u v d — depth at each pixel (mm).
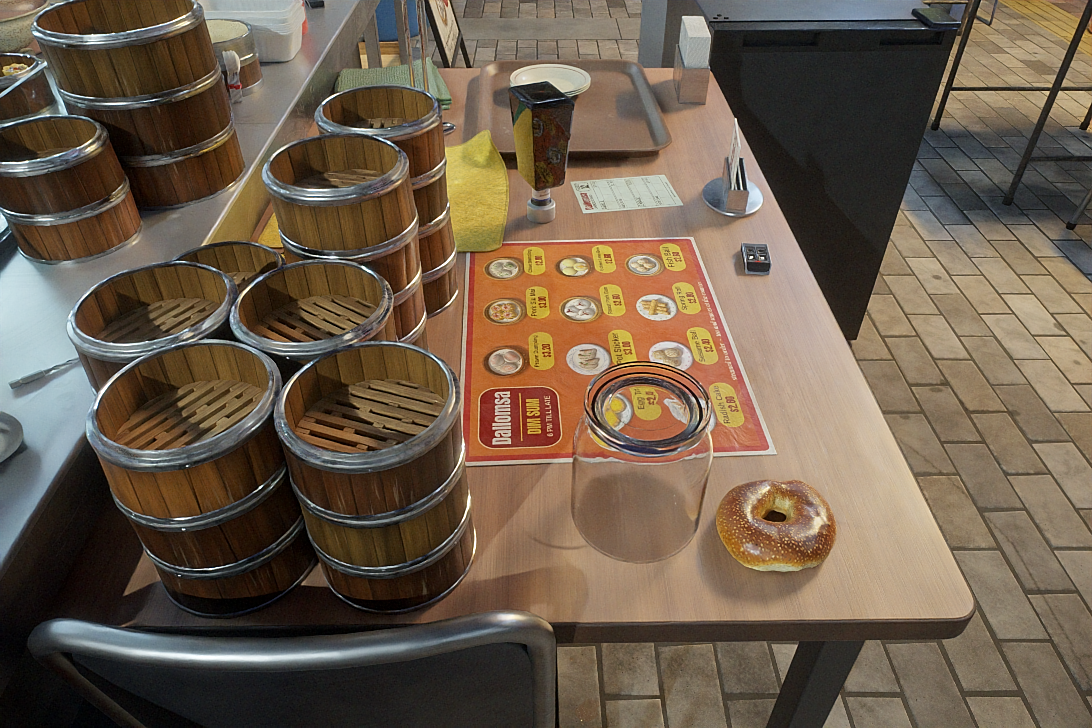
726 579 641
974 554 1596
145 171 918
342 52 1536
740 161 1170
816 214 1862
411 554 575
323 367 588
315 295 706
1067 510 1684
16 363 727
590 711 1340
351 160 771
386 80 1465
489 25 4321
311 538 595
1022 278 2389
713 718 1331
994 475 1763
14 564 568
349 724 624
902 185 1822
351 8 1619
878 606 622
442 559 600
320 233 685
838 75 1648
